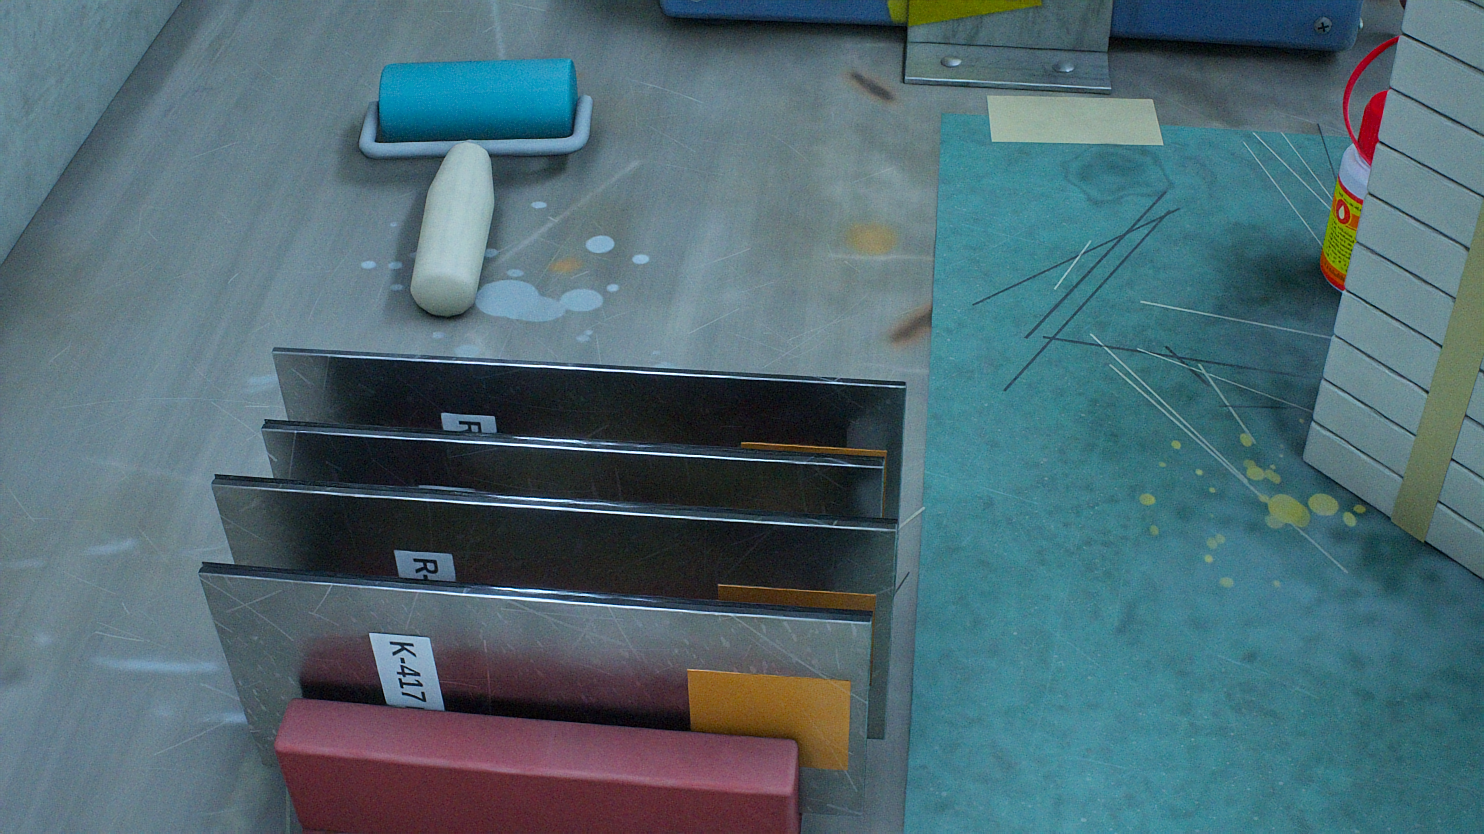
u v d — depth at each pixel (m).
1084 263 0.606
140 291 0.610
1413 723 0.456
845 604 0.413
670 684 0.402
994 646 0.482
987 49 0.707
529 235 0.627
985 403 0.555
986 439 0.543
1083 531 0.513
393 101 0.647
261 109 0.695
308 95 0.702
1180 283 0.597
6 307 0.606
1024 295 0.594
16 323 0.599
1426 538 0.501
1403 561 0.500
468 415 0.454
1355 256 0.477
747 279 0.605
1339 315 0.491
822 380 0.434
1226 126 0.669
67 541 0.521
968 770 0.452
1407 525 0.505
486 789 0.407
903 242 0.618
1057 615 0.489
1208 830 0.435
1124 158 0.653
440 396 0.451
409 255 0.620
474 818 0.415
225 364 0.579
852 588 0.410
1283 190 0.636
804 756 0.413
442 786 0.408
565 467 0.428
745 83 0.698
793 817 0.403
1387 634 0.480
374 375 0.449
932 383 0.562
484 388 0.447
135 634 0.493
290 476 0.442
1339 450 0.514
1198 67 0.701
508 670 0.406
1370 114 0.551
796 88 0.694
